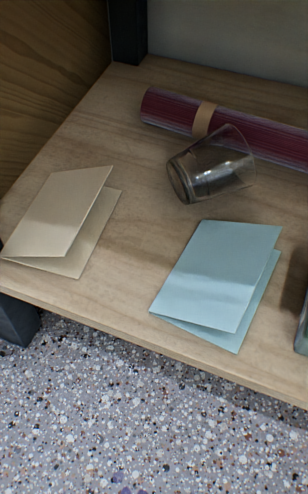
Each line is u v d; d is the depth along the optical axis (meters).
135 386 0.653
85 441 0.608
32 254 0.495
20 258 0.522
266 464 0.590
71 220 0.508
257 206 0.571
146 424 0.621
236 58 0.744
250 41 0.712
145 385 0.654
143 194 0.584
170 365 0.672
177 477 0.581
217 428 0.617
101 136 0.654
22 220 0.552
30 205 0.568
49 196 0.564
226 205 0.572
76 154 0.631
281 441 0.607
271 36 0.693
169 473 0.584
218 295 0.455
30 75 0.609
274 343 0.458
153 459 0.594
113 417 0.627
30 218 0.547
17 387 0.653
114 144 0.643
